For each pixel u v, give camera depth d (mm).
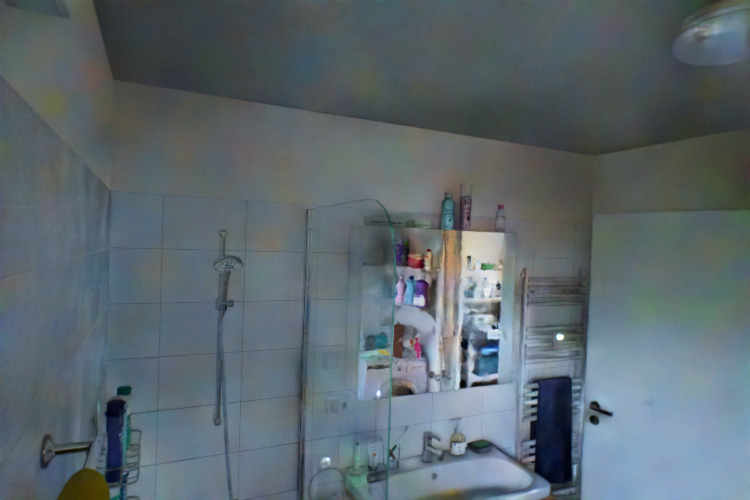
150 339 1719
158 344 1731
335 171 2008
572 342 2499
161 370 1738
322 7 1086
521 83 1541
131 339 1693
